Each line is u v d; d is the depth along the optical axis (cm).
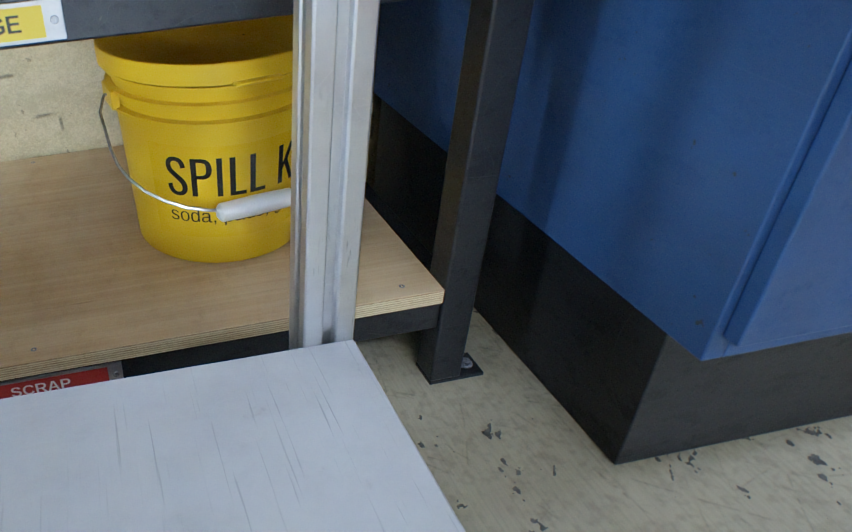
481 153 65.9
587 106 65.2
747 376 66.9
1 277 82.6
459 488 70.2
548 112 70.8
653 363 63.6
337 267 51.4
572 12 65.1
